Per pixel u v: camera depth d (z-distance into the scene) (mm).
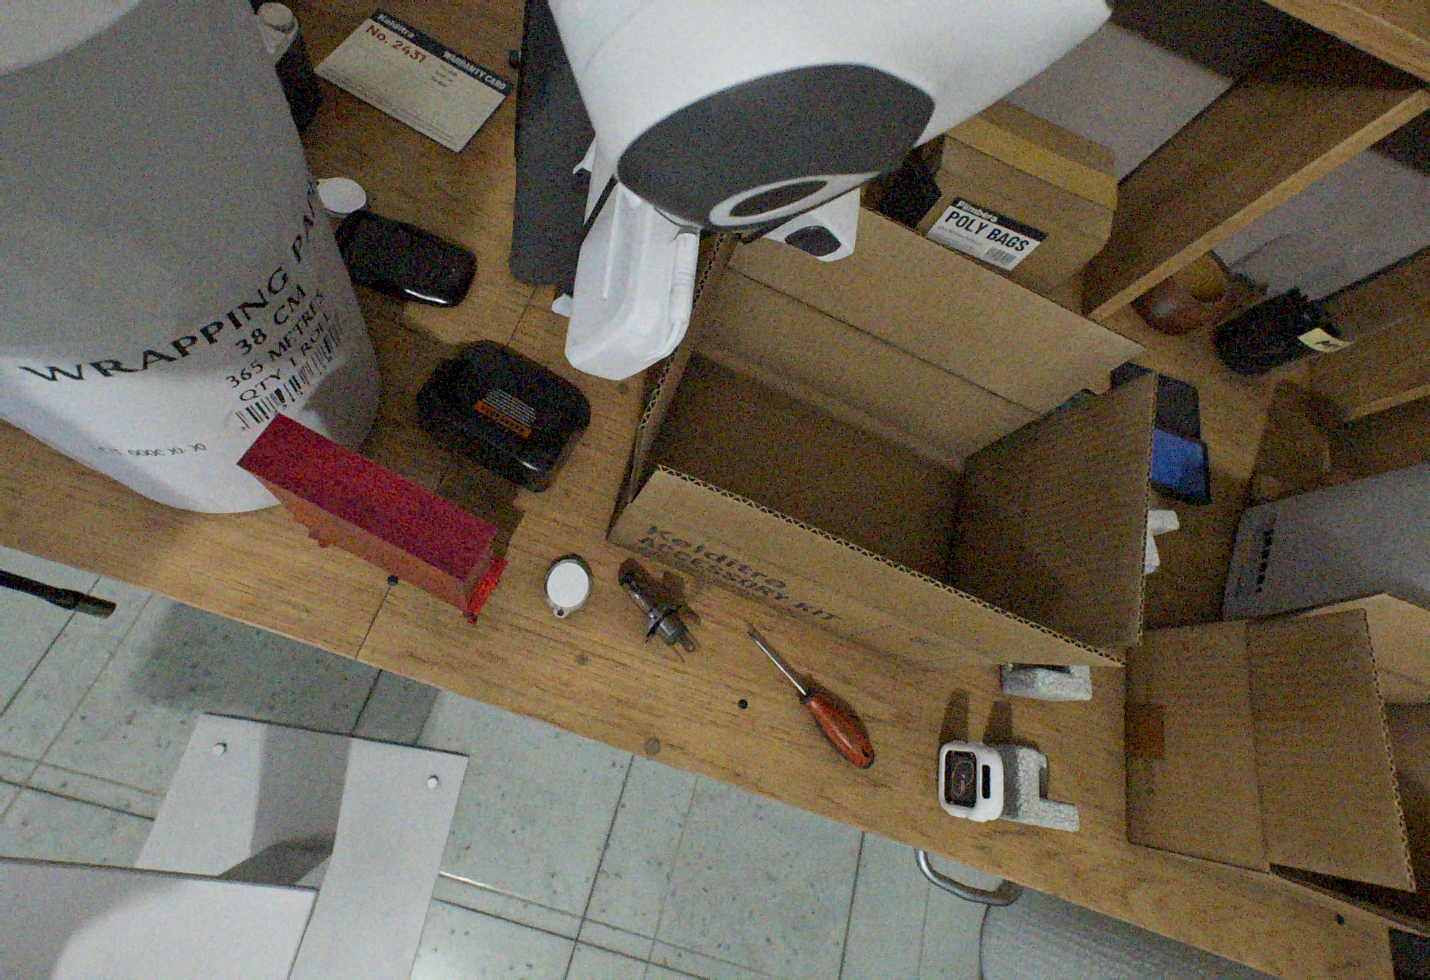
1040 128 767
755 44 169
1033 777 563
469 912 1187
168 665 1197
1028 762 566
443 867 1199
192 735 1163
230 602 504
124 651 1189
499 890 1209
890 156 217
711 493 389
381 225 619
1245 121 692
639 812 1307
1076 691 600
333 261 420
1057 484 554
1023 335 539
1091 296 825
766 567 509
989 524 618
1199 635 616
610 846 1275
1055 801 563
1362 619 493
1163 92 761
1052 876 591
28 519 490
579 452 611
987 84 230
